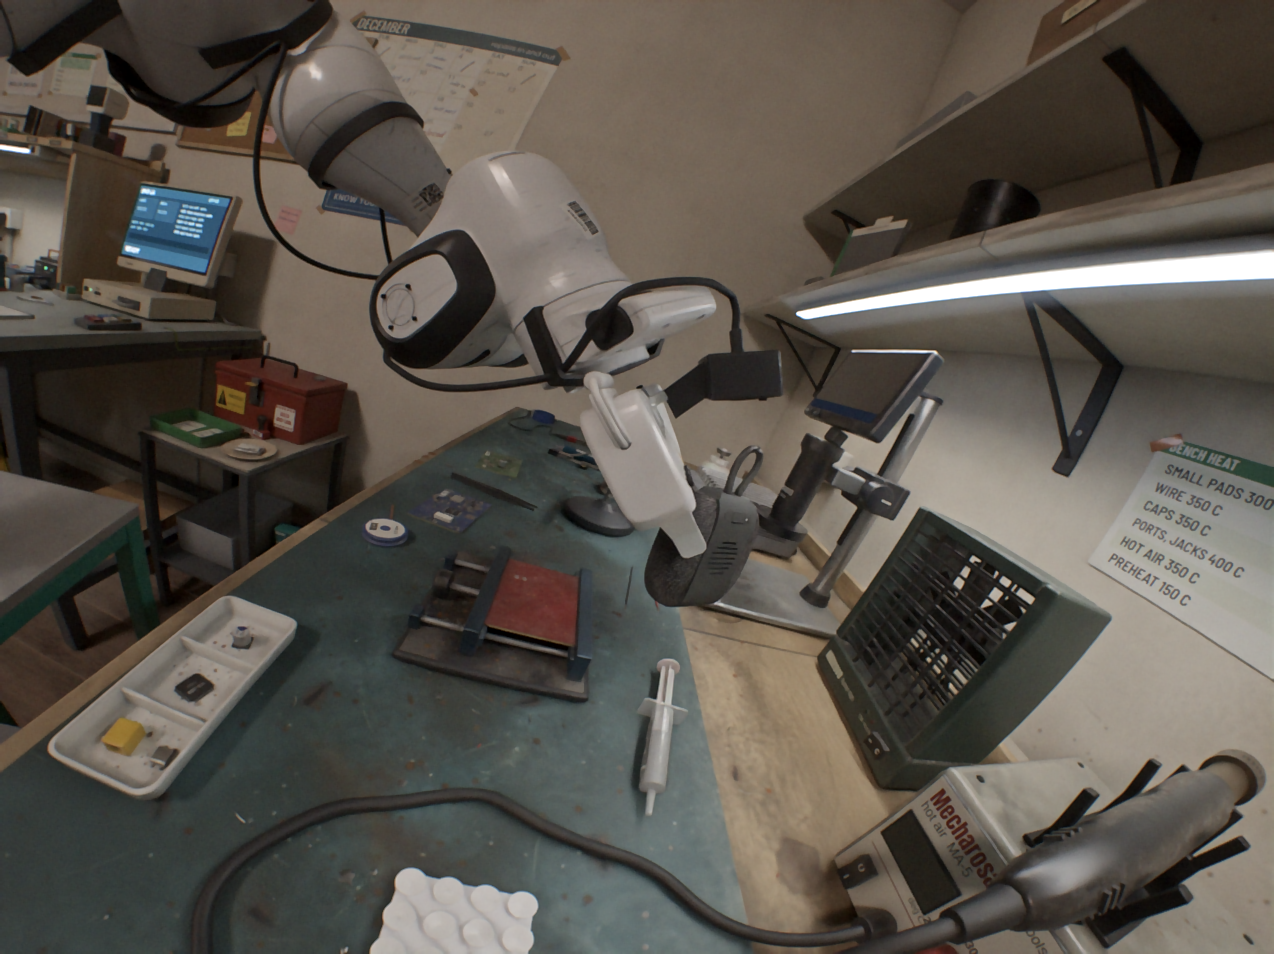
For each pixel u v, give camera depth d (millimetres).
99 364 493
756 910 156
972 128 391
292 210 813
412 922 104
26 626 508
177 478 1009
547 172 221
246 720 150
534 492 570
